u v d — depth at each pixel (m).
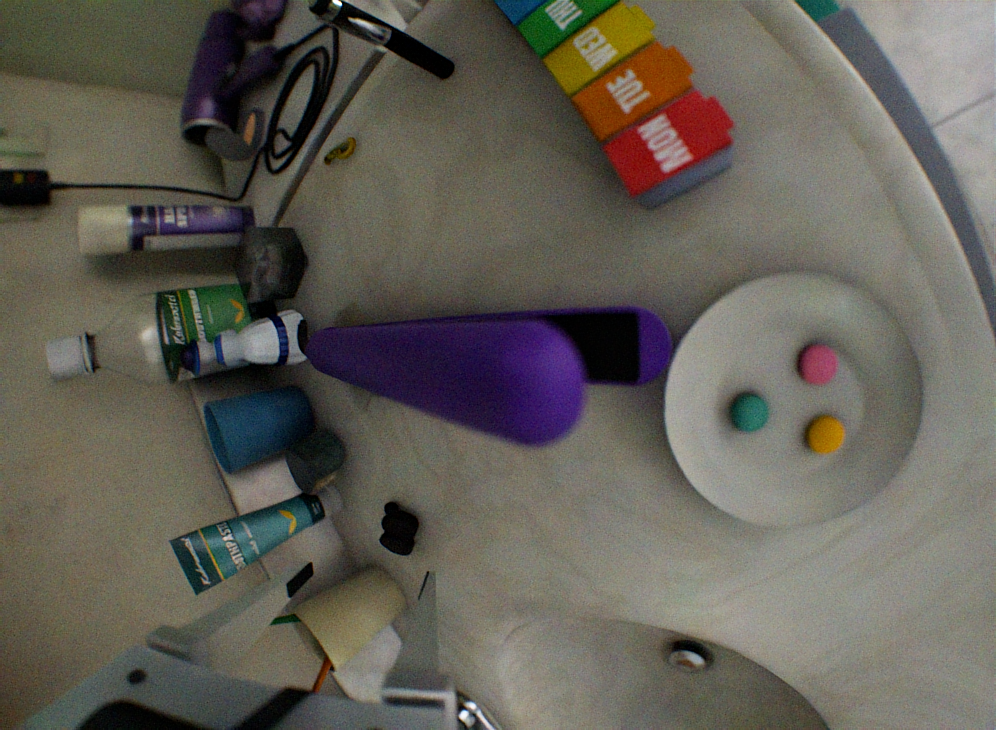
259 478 0.351
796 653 0.129
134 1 0.243
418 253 0.214
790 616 0.130
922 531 0.091
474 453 0.225
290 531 0.302
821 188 0.096
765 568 0.136
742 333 0.122
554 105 0.146
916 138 0.286
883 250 0.088
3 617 0.134
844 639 0.114
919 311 0.084
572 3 0.104
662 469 0.159
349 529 0.361
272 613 0.149
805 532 0.123
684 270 0.135
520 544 0.221
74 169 0.274
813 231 0.102
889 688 0.099
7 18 0.164
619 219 0.145
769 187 0.107
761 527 0.135
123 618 0.207
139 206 0.270
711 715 0.302
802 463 0.118
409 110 0.193
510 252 0.179
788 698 0.235
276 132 0.313
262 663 0.280
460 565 0.262
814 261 0.105
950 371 0.080
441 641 0.318
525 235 0.172
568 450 0.186
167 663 0.077
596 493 0.182
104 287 0.289
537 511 0.207
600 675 0.361
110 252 0.260
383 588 0.319
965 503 0.080
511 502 0.217
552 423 0.080
